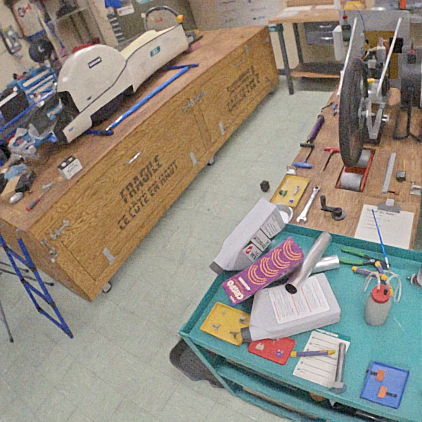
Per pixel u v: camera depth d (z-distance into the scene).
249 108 3.197
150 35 2.802
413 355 0.688
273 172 2.641
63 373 1.794
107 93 2.104
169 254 2.303
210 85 2.610
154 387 1.612
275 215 0.971
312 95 3.431
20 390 1.754
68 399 1.654
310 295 0.841
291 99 3.478
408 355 0.693
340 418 0.871
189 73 2.555
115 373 1.726
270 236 1.023
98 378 1.723
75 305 2.183
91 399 1.630
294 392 0.981
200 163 2.706
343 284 0.902
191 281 2.080
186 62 2.822
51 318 2.070
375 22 1.515
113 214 2.048
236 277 0.815
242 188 2.602
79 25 5.096
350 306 0.846
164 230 2.498
